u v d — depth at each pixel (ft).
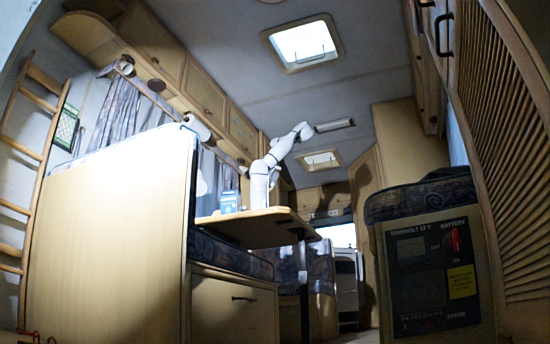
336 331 7.636
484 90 1.405
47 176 4.562
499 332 1.440
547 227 0.889
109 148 4.035
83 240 3.526
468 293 1.943
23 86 3.962
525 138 1.002
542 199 0.919
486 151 1.584
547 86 0.698
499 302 1.468
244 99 9.531
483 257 2.000
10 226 3.794
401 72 8.431
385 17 6.729
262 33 7.203
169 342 2.620
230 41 7.459
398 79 8.704
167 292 2.818
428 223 2.250
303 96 9.465
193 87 7.664
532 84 0.795
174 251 2.951
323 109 10.051
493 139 1.457
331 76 8.674
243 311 3.721
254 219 5.618
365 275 11.567
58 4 4.998
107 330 2.923
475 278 1.960
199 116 7.760
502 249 1.503
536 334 0.896
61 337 3.150
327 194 15.071
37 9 4.499
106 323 2.959
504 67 1.062
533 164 0.978
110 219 3.448
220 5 6.463
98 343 2.908
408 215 2.439
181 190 3.179
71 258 3.515
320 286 7.007
